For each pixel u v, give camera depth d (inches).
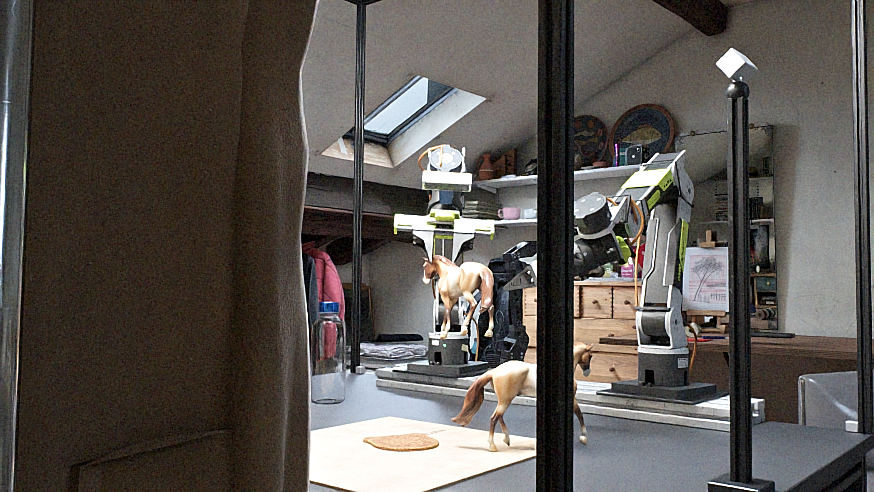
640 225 51.50
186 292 15.04
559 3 21.33
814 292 149.01
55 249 12.61
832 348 115.81
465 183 54.28
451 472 38.12
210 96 15.43
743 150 36.14
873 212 143.05
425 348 198.49
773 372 153.23
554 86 21.30
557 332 20.86
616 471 39.42
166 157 14.83
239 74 15.94
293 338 16.59
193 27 15.26
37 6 12.17
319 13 123.00
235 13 15.95
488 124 178.59
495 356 179.01
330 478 36.65
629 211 50.28
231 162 15.71
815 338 139.98
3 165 8.58
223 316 15.39
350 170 177.95
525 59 156.67
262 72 16.21
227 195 15.60
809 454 44.08
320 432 48.10
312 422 52.49
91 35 13.36
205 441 15.04
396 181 191.63
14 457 8.73
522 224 188.65
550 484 20.98
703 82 165.46
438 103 175.49
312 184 172.54
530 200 193.10
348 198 180.99
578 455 43.09
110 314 13.85
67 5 12.81
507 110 175.08
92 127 13.35
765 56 157.22
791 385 150.92
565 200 21.46
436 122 175.71
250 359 15.27
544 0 21.66
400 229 55.93
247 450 15.17
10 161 8.66
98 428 13.62
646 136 172.03
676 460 42.13
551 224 21.36
